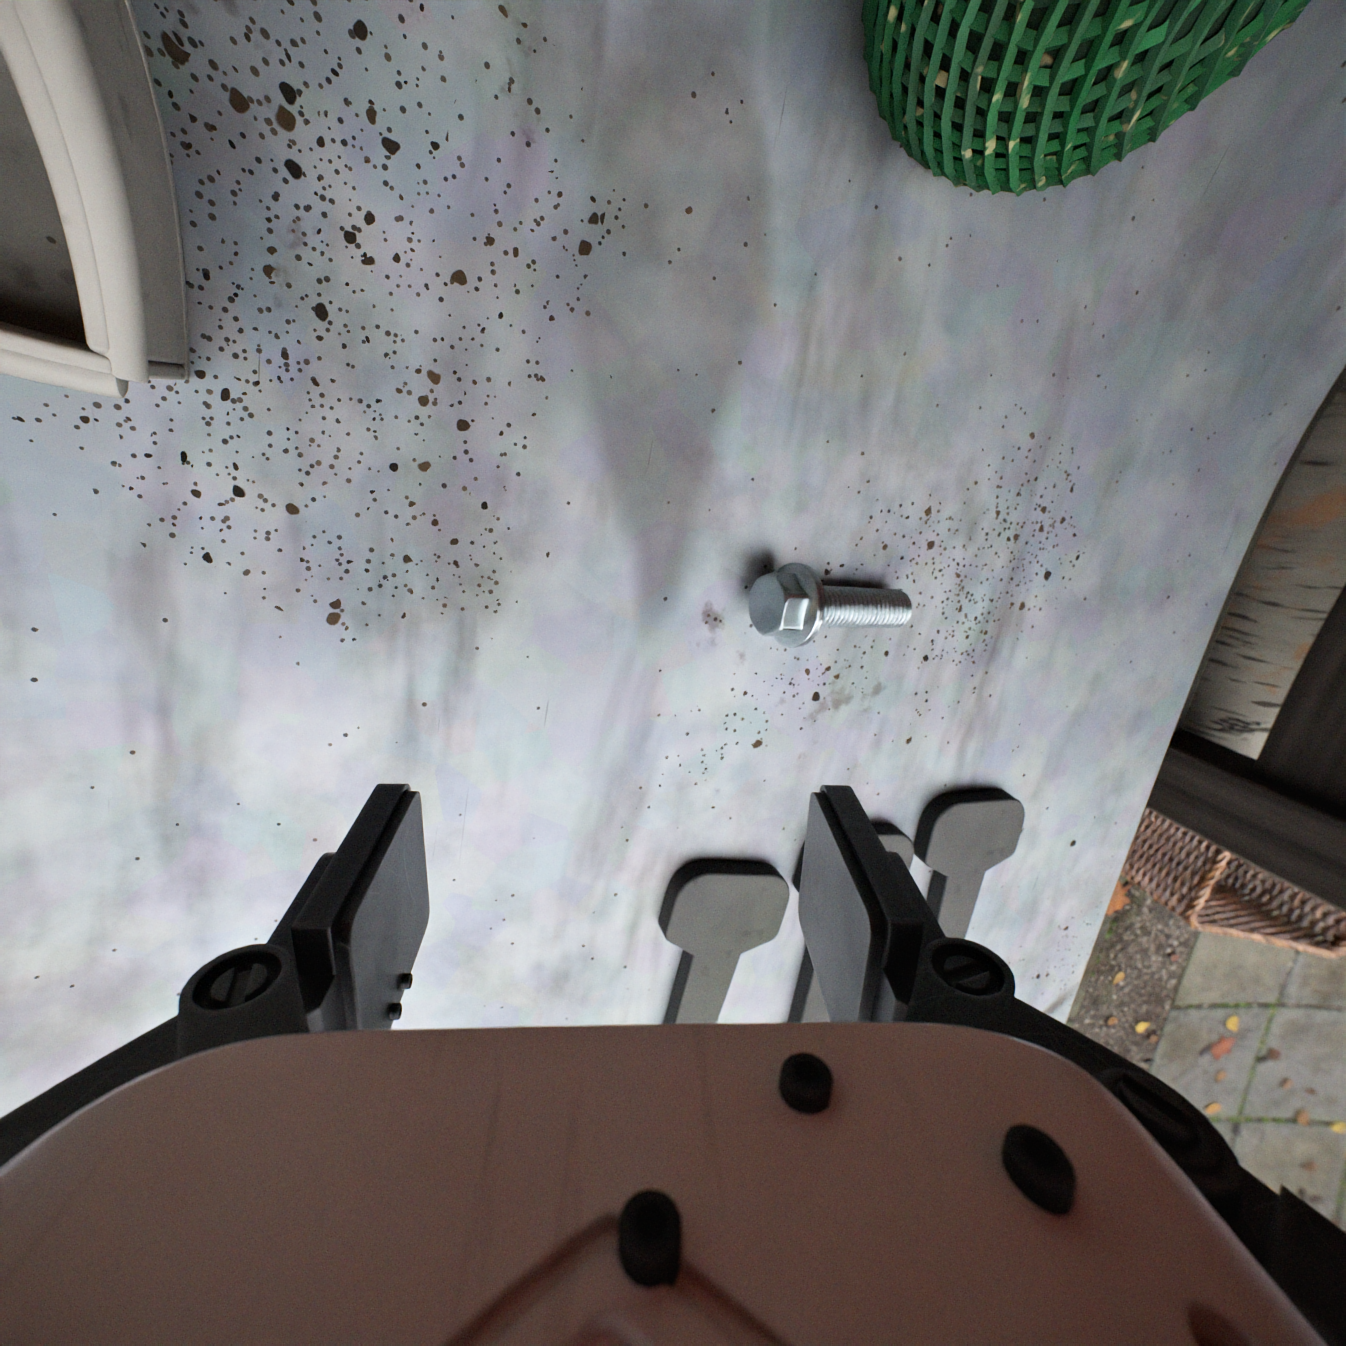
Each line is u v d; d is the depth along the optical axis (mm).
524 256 169
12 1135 87
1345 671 462
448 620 188
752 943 246
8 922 176
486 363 173
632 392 186
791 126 180
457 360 171
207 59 144
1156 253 227
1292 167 232
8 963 179
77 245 110
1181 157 219
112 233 111
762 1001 268
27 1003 183
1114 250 221
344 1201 57
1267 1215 87
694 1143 61
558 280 173
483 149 160
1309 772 473
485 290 168
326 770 189
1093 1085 70
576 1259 55
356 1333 51
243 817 185
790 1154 61
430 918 212
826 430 207
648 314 182
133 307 114
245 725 179
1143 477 253
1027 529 243
